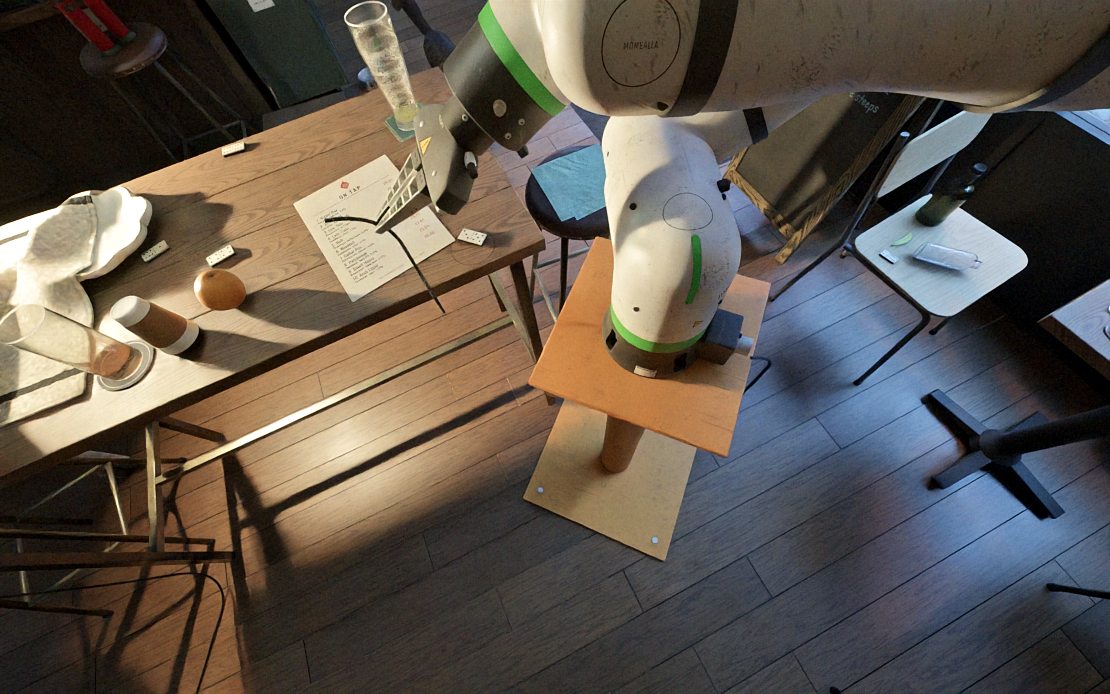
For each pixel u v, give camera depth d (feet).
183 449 5.632
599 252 2.338
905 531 4.501
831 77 0.833
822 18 0.735
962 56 0.808
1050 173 4.494
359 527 5.008
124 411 2.199
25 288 2.511
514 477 5.098
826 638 4.170
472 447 5.300
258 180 2.875
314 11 7.918
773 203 5.855
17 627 4.866
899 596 4.263
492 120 1.229
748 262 6.106
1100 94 0.863
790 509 4.687
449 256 2.449
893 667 4.030
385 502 5.105
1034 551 4.325
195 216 2.778
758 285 2.162
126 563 3.794
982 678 3.943
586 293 2.232
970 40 0.784
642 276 1.415
